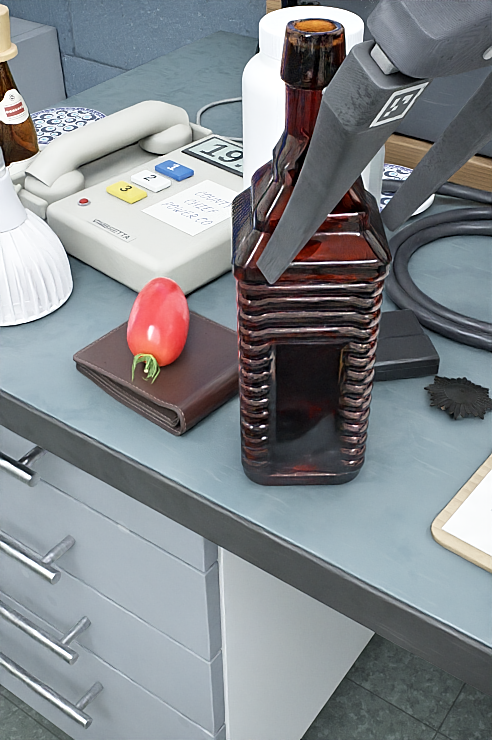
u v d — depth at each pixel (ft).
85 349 2.017
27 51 4.408
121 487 1.871
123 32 4.283
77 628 2.724
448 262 2.385
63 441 1.916
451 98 2.634
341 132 1.030
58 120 3.070
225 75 3.492
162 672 2.637
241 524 1.675
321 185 1.152
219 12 3.900
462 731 3.988
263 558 1.691
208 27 3.976
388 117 1.028
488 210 2.539
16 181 2.533
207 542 2.135
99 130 2.516
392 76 0.975
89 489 2.312
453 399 1.894
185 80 3.454
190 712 2.668
